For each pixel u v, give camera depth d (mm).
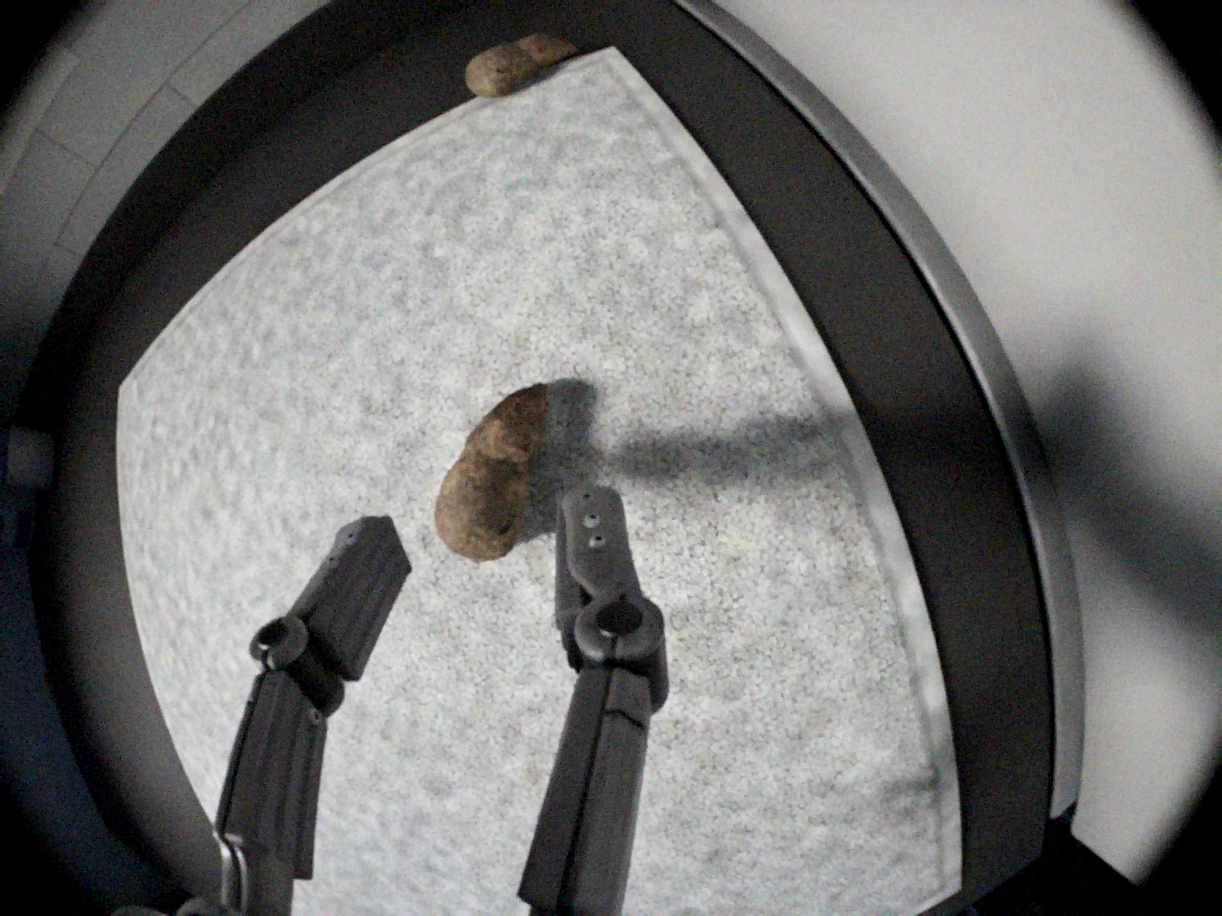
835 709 114
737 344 136
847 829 104
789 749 114
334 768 137
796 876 104
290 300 172
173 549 170
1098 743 70
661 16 172
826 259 139
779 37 134
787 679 119
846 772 109
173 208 222
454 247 159
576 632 57
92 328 247
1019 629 108
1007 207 83
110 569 193
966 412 123
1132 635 63
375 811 131
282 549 154
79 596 207
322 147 197
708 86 158
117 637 185
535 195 157
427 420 150
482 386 148
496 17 194
